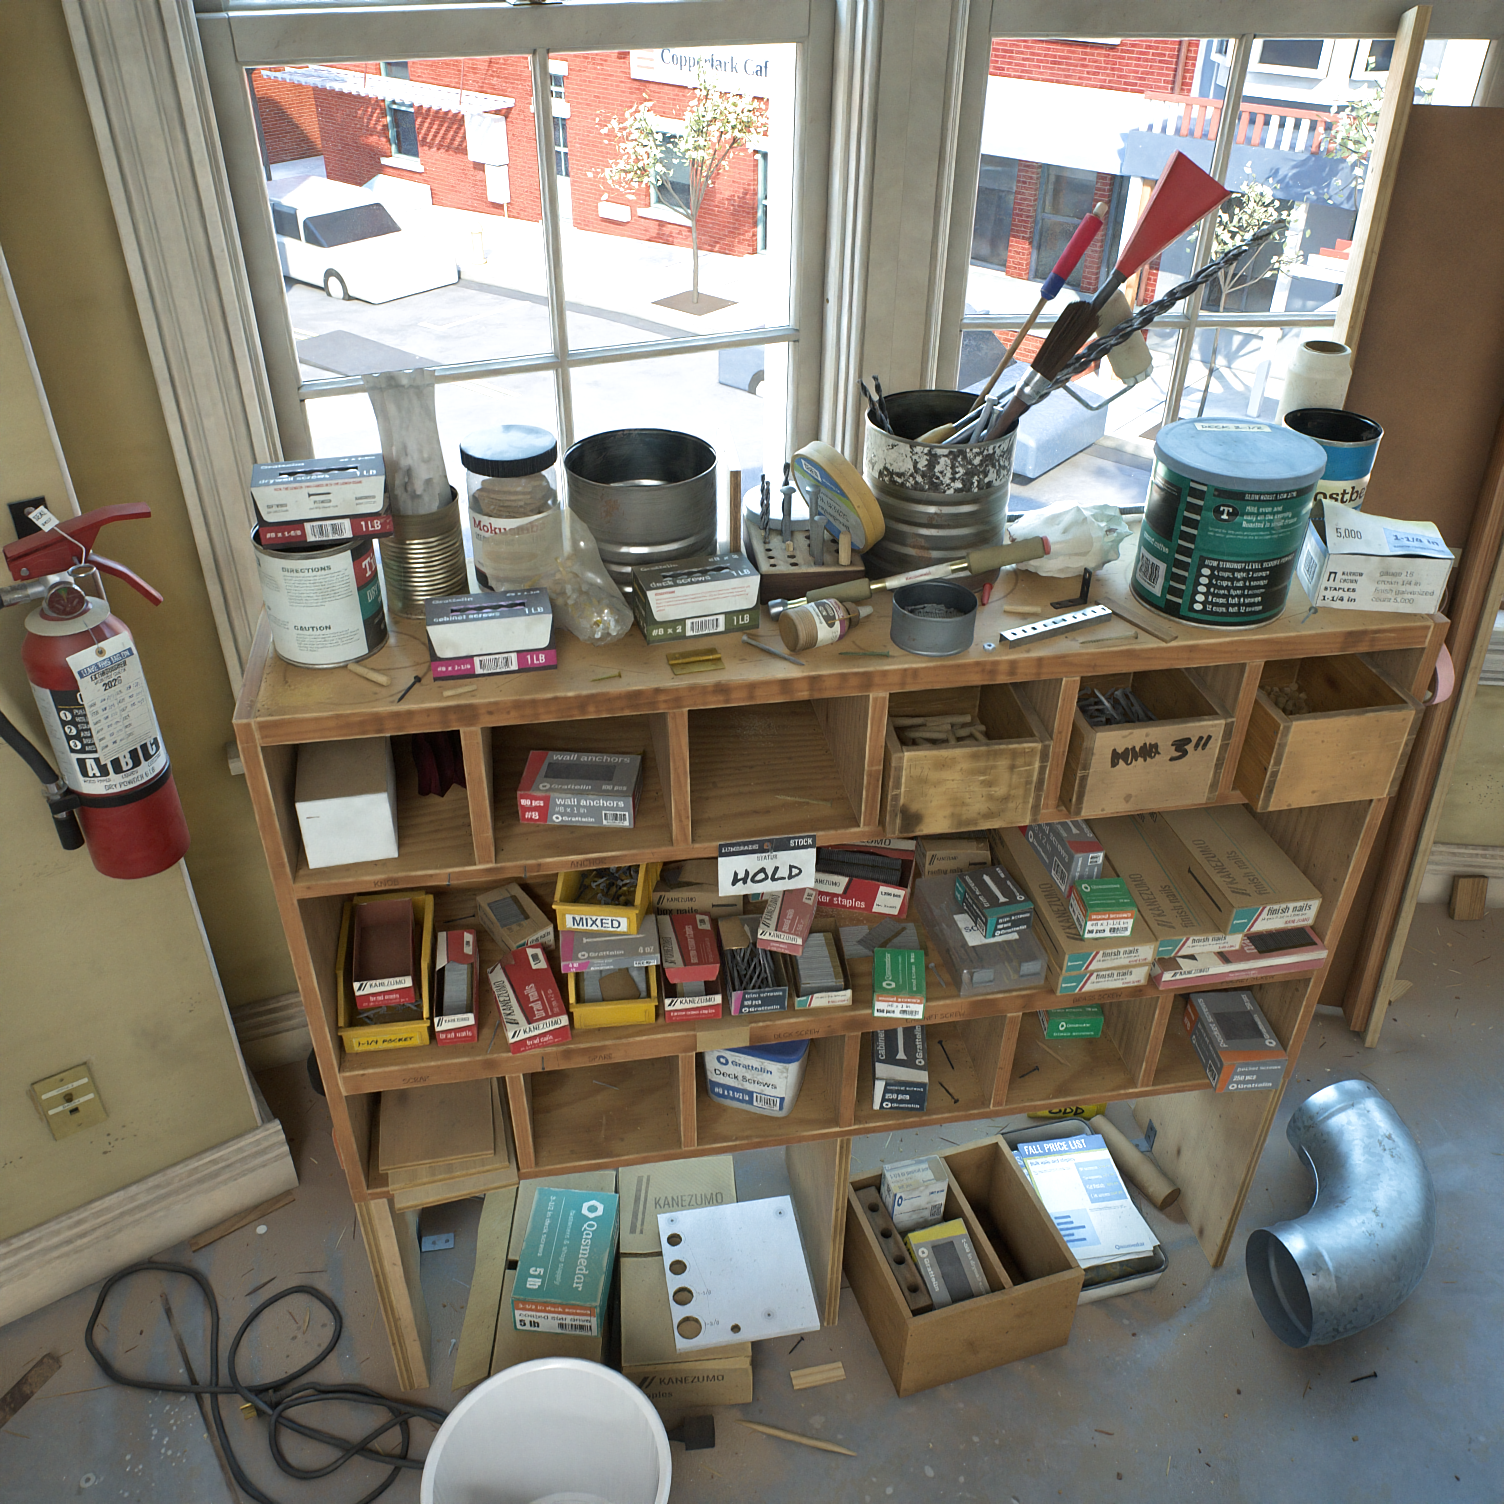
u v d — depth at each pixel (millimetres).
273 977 2265
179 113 1533
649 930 1556
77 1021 1791
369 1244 1668
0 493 1427
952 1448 1799
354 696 1257
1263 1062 1720
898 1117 1710
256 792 1267
